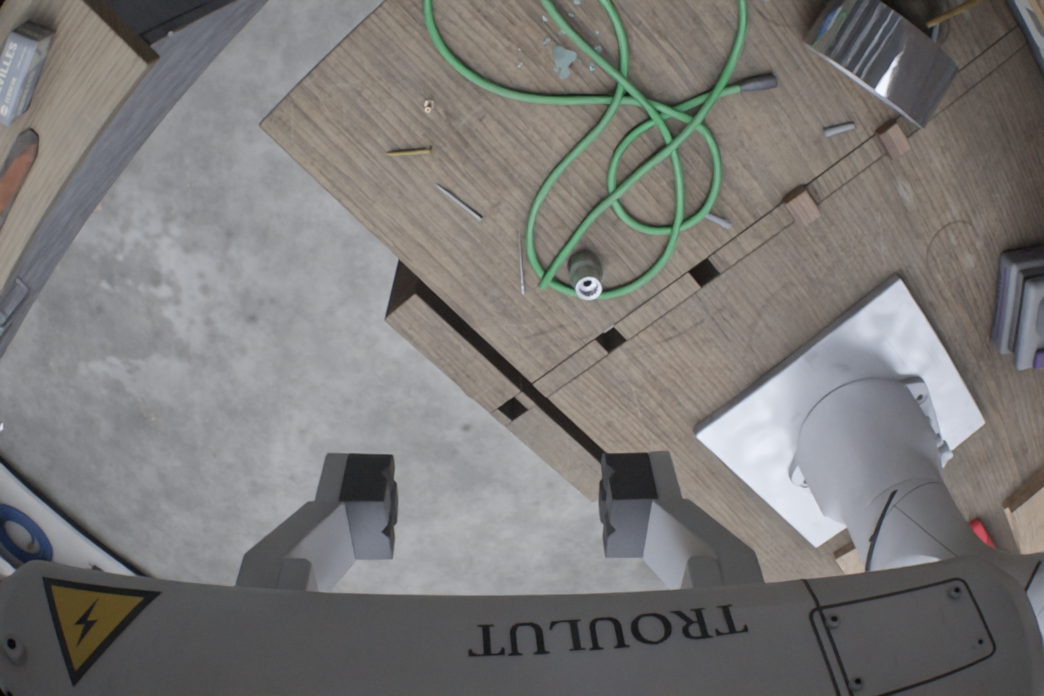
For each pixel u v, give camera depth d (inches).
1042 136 24.81
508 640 4.53
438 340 29.35
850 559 36.64
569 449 32.46
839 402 30.15
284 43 55.08
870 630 4.48
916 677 4.11
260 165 60.49
